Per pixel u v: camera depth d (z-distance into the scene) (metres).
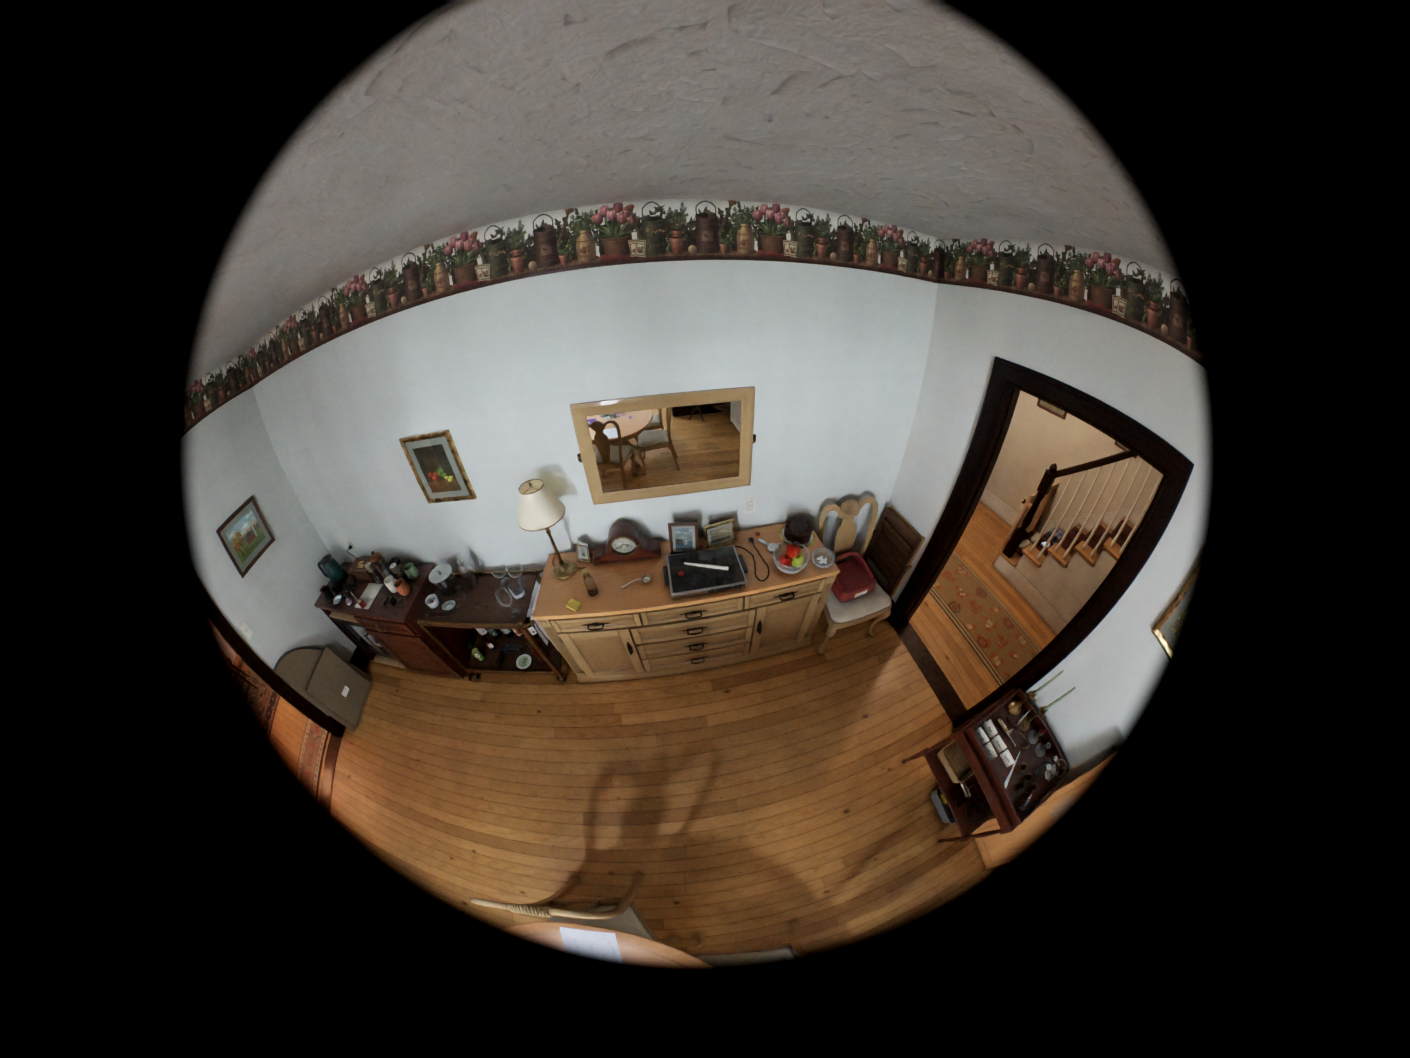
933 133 0.363
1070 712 0.511
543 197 0.847
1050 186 0.312
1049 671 0.732
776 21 0.165
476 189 0.623
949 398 1.510
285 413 1.017
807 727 1.531
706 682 1.883
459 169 0.473
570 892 0.555
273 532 0.980
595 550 1.793
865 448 1.872
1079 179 0.199
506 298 1.154
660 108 0.422
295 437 1.107
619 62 0.260
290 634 0.872
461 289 1.085
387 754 0.972
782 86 0.334
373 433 1.270
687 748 1.476
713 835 0.978
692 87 0.352
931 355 1.592
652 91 0.358
